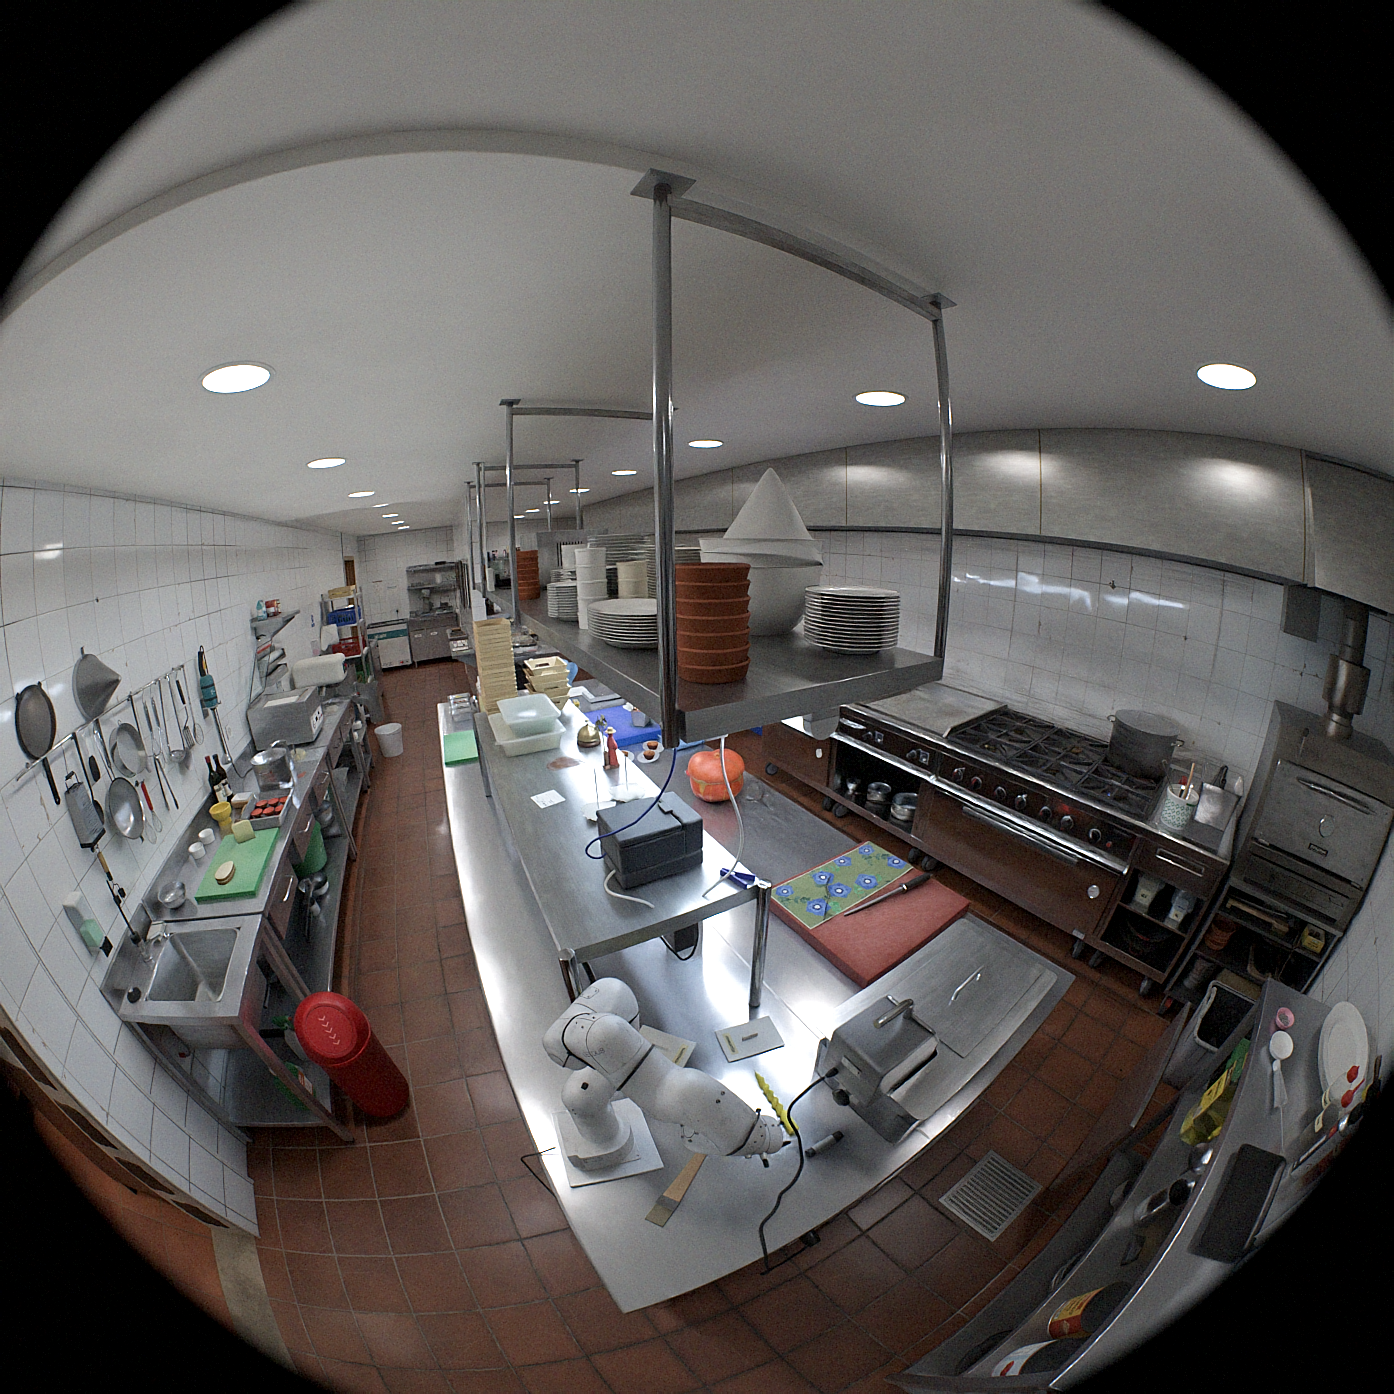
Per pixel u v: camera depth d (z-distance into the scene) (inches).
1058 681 103.68
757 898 39.09
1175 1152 15.93
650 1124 30.31
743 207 19.73
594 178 16.28
